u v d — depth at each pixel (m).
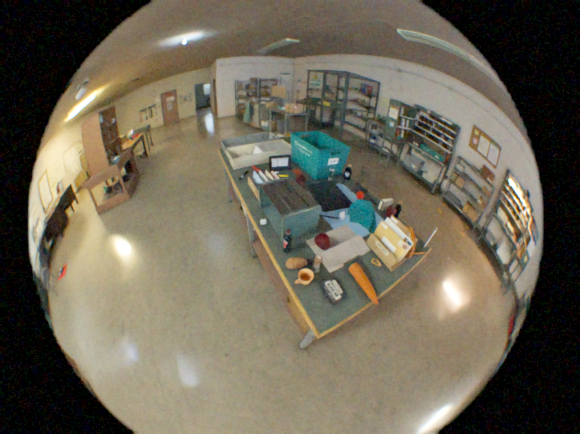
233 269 1.783
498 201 1.589
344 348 1.227
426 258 1.897
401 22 0.662
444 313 1.297
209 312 1.423
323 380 1.023
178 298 1.475
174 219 2.271
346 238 1.053
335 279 0.858
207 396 0.832
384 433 0.423
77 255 1.478
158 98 6.673
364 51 3.018
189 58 3.636
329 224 1.138
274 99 7.103
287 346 1.256
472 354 0.687
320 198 1.311
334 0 0.697
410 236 0.883
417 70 2.315
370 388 0.905
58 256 1.207
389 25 0.943
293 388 0.977
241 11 1.122
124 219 2.221
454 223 2.454
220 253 1.917
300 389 0.970
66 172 2.161
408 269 0.885
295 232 1.007
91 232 1.918
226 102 6.663
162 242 1.961
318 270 0.880
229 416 0.717
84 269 1.363
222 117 7.064
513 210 1.124
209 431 0.527
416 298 1.509
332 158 1.411
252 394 0.917
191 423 0.544
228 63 5.361
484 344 0.653
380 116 4.200
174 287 1.554
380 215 1.226
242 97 6.559
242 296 1.576
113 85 2.162
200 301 1.490
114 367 0.641
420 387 0.743
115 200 2.410
